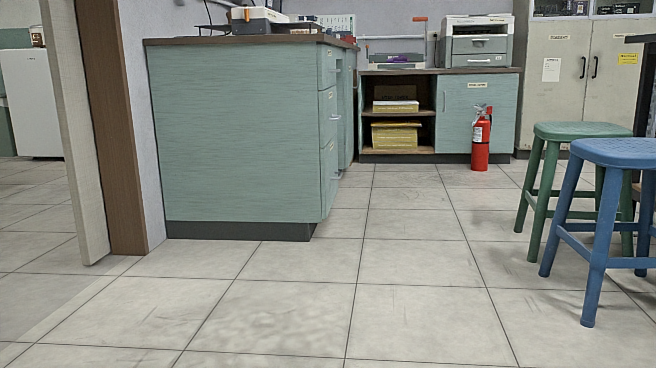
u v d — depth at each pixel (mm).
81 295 1493
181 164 1872
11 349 1215
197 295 1477
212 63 1760
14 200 2583
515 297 1421
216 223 1919
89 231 1678
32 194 2697
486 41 3010
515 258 1696
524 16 3152
